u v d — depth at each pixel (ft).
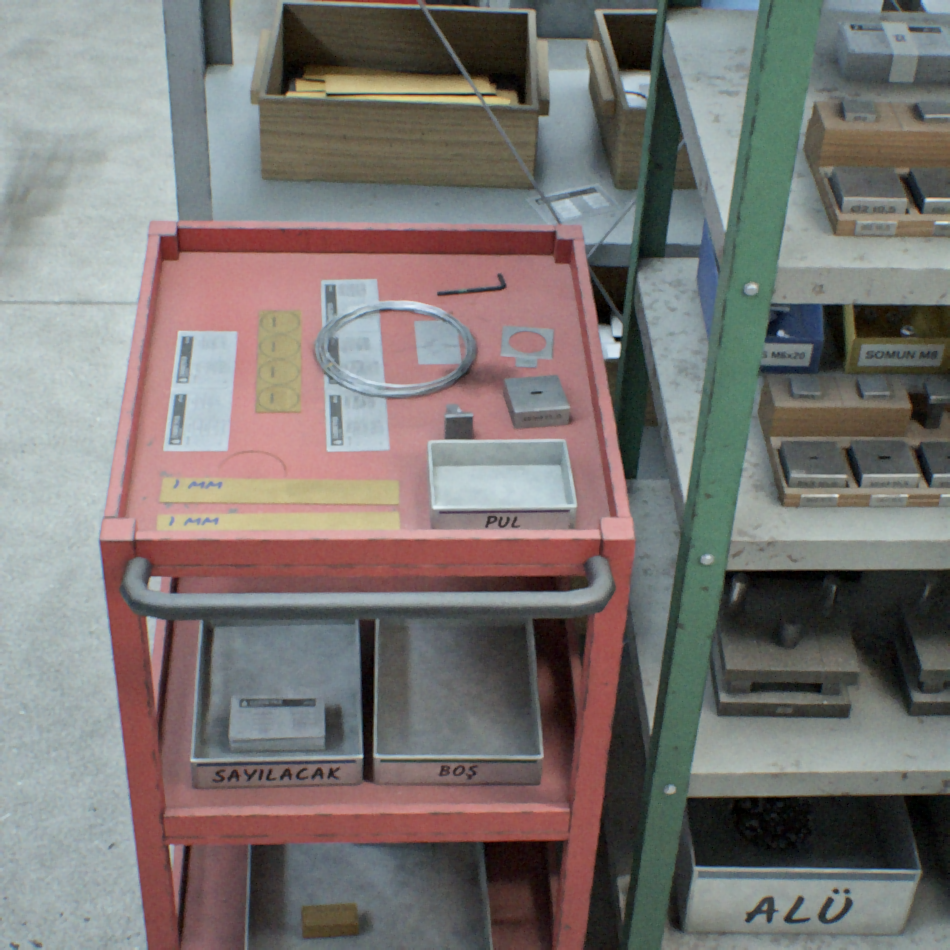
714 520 5.181
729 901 6.491
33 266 10.922
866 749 5.992
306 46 7.254
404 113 6.591
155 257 5.922
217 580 6.553
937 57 5.413
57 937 7.327
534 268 6.153
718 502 5.139
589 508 5.227
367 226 6.120
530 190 6.785
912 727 6.075
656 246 6.334
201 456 5.323
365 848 7.027
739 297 4.702
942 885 6.821
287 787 5.843
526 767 5.840
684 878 6.556
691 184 6.836
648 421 7.541
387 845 7.024
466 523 5.090
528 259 6.193
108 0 13.622
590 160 6.972
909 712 6.108
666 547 6.699
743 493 5.412
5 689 8.330
